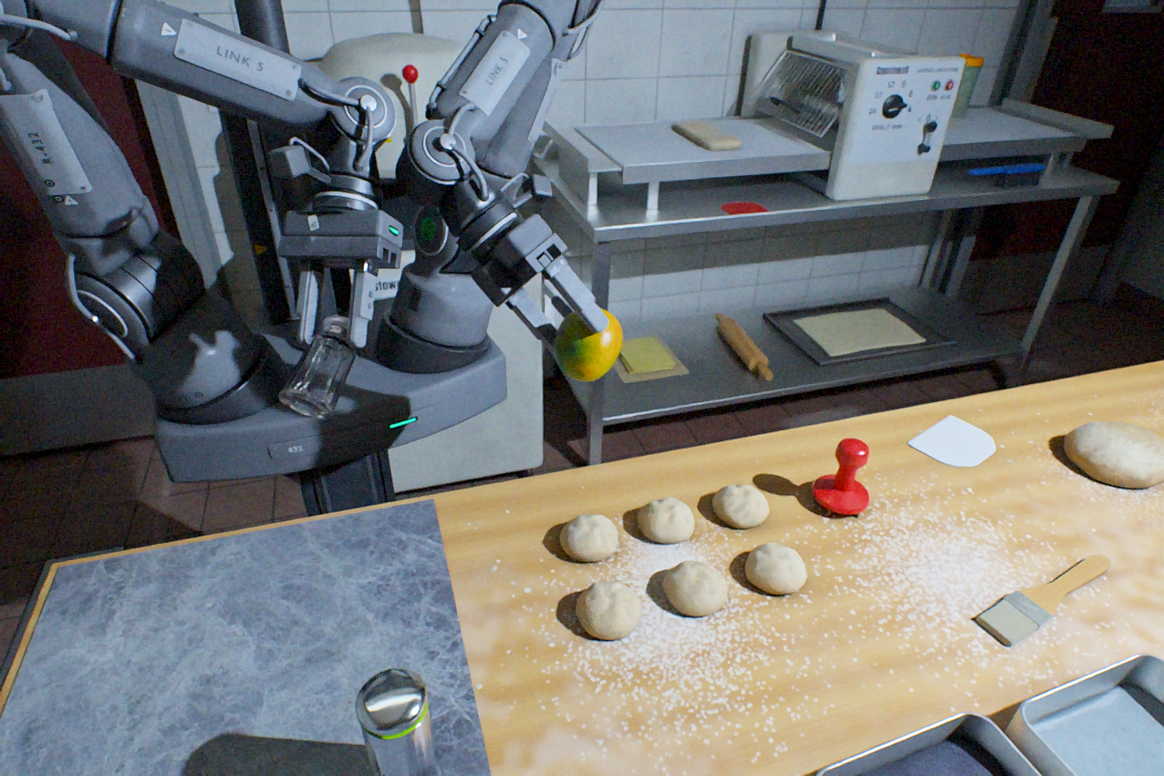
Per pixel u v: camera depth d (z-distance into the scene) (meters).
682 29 2.278
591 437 2.236
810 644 0.729
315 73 0.683
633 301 2.766
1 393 2.220
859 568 0.816
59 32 0.577
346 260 0.708
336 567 0.800
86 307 0.790
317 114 0.688
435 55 1.646
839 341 2.668
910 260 3.079
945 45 2.585
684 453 0.990
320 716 0.650
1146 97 2.970
